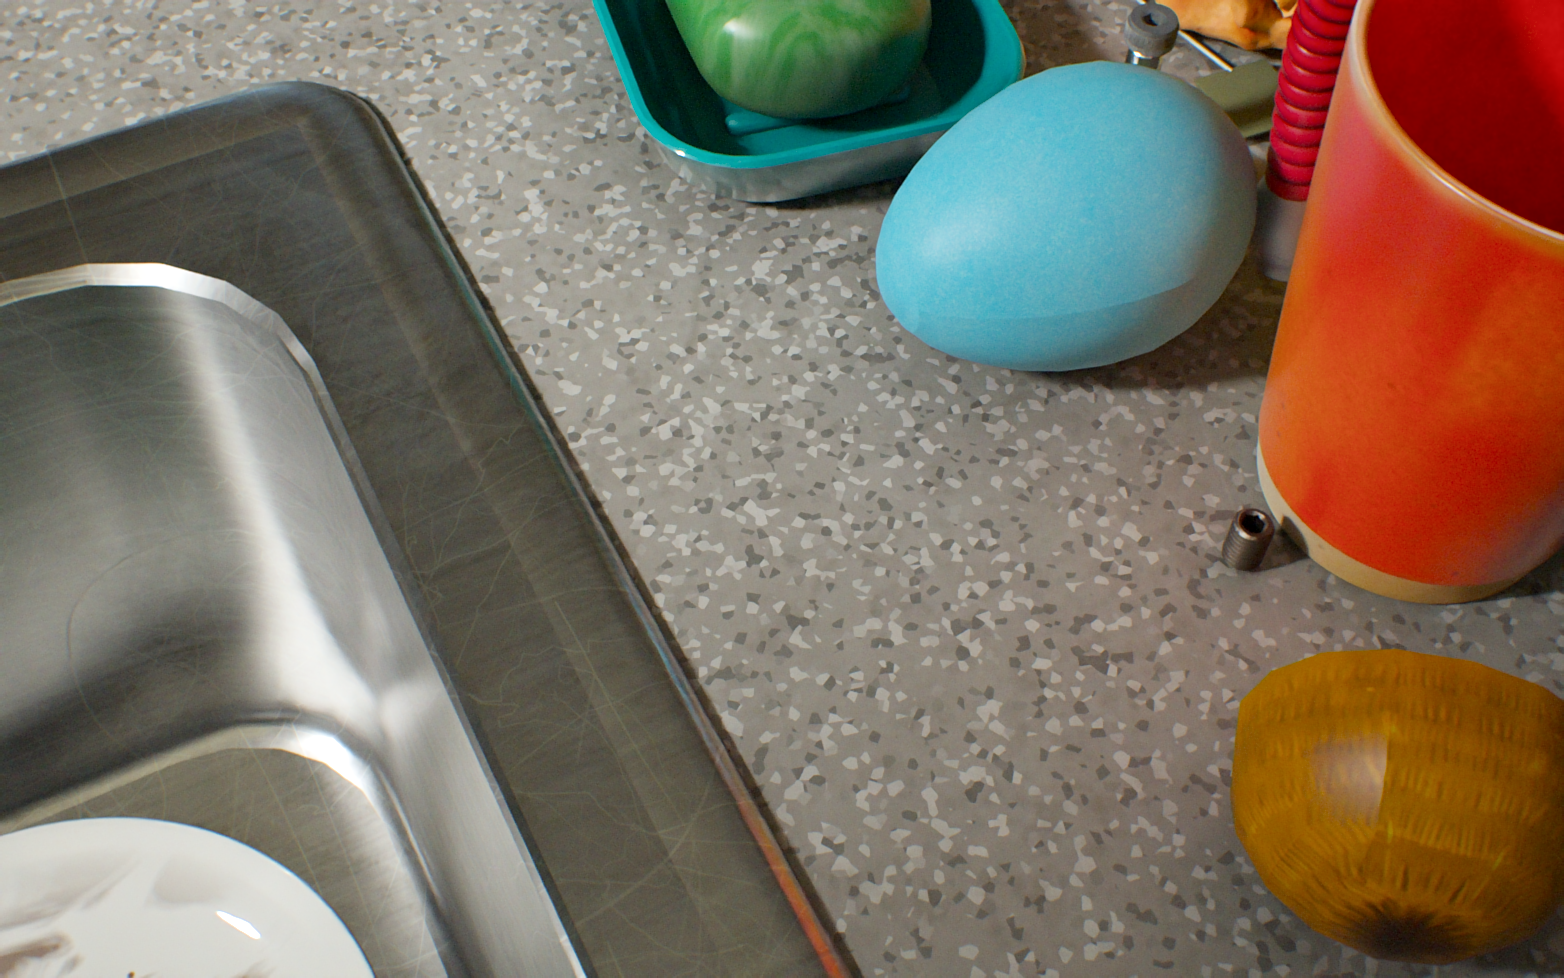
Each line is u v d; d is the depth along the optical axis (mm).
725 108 392
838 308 365
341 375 348
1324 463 304
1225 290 370
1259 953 282
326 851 469
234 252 367
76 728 464
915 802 297
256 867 446
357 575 384
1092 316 319
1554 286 241
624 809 293
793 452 342
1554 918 287
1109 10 425
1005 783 300
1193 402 351
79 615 435
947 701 309
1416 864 246
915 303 325
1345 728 252
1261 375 356
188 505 421
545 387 350
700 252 373
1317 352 291
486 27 416
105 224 371
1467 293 251
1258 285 371
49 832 450
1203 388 354
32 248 367
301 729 488
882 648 315
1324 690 257
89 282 365
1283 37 403
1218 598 323
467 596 317
